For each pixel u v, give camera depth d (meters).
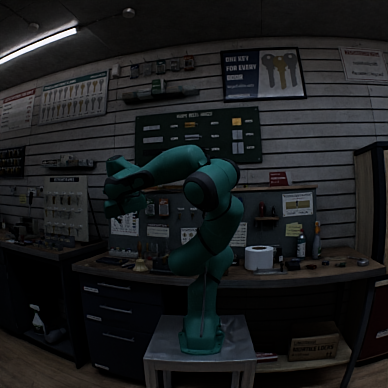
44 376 1.128
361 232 1.434
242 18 1.613
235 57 1.864
